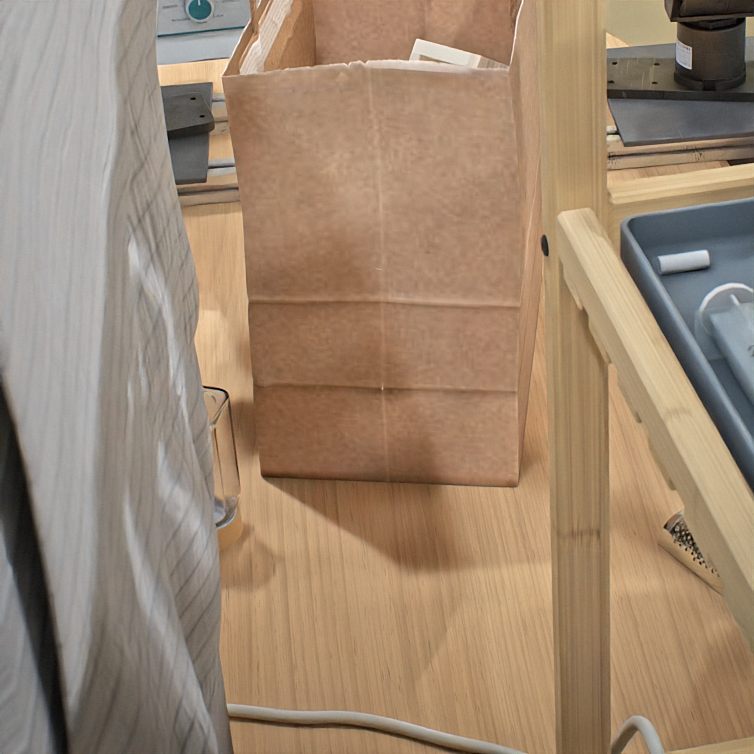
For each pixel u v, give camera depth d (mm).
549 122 676
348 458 1203
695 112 1587
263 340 1169
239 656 1070
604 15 659
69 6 446
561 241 688
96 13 528
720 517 524
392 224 1123
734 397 603
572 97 670
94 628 360
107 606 375
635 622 1073
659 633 1063
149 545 487
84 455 379
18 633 319
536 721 1008
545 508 1173
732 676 1028
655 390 582
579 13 655
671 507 1165
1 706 309
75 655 342
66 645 332
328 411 1187
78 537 353
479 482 1196
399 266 1133
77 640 344
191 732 515
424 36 1337
